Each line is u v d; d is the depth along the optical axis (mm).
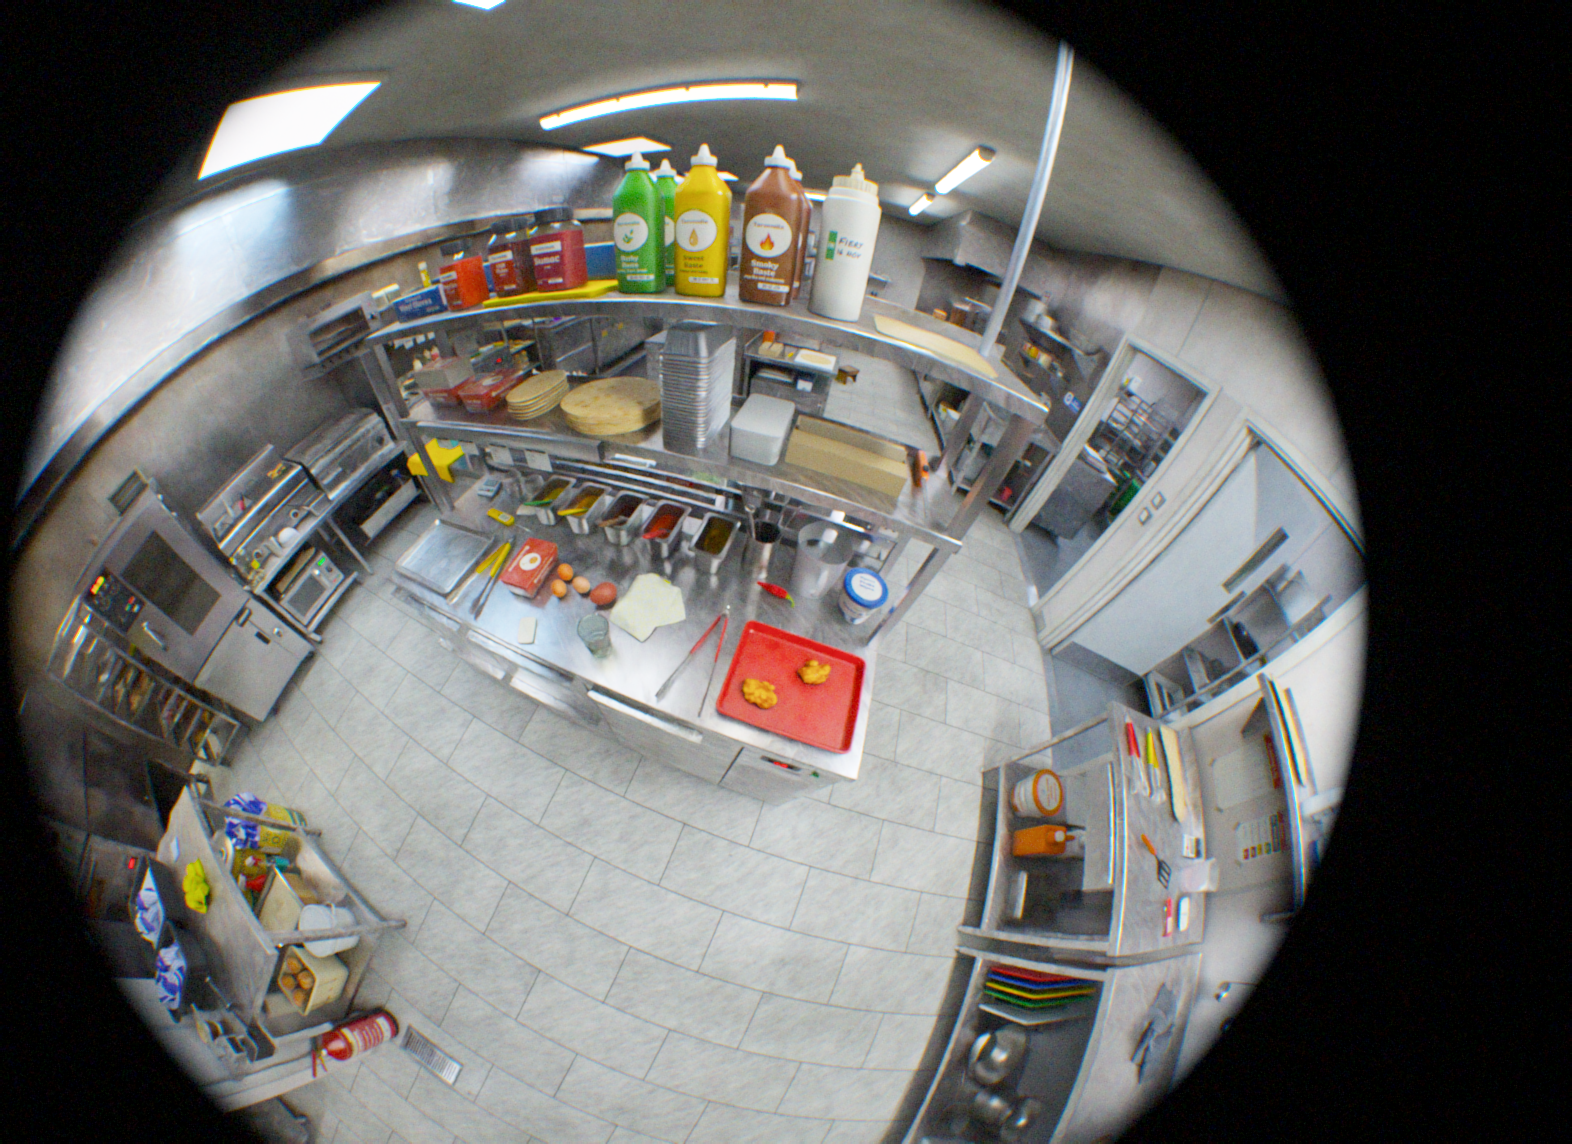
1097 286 1160
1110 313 1117
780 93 652
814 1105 660
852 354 5260
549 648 939
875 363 5086
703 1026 942
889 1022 874
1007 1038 568
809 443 658
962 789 1484
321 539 2236
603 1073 785
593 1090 726
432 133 690
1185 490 779
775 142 1457
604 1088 738
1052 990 546
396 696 1736
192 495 1051
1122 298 946
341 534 1890
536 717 1725
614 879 1316
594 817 1468
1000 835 1165
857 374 4248
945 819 1408
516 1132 519
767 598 1039
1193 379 587
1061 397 1909
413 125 541
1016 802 1199
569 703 1259
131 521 475
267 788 1283
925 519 620
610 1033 909
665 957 1127
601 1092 723
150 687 720
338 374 1755
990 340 439
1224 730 455
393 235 1010
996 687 1803
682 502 1148
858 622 983
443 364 837
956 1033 678
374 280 1651
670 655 934
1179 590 1020
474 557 1124
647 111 1001
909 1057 740
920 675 1867
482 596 1033
